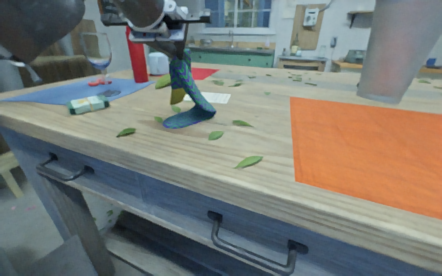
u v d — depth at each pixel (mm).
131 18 203
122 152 273
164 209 353
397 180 219
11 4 99
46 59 1700
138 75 626
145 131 322
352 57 2462
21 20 105
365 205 186
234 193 219
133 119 368
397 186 210
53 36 118
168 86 621
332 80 771
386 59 464
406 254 168
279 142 296
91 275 487
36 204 1254
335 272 253
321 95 556
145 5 192
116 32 2734
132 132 318
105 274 841
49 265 506
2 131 496
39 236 1056
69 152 406
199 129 333
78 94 512
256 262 238
